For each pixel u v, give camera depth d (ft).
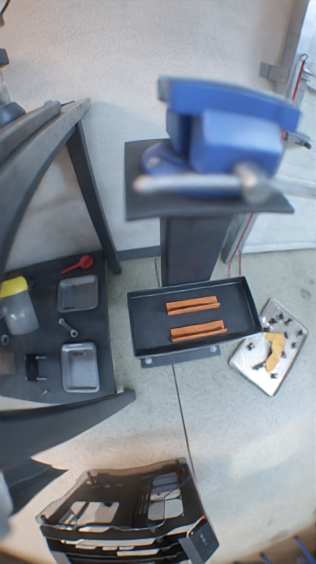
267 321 3.201
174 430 2.392
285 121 0.349
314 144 1.604
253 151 0.408
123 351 2.957
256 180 0.397
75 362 2.284
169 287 1.546
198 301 1.568
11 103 0.434
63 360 2.212
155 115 1.455
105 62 0.778
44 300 2.676
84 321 2.558
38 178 0.740
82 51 0.600
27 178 0.473
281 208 0.689
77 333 2.395
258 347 2.993
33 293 2.724
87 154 1.555
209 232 1.051
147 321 1.503
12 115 0.480
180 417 2.495
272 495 1.566
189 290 1.628
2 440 0.251
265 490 1.662
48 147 0.586
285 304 3.356
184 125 0.534
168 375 2.805
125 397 1.948
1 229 0.368
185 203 0.665
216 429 2.386
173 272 1.377
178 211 0.649
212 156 0.424
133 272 3.605
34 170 0.511
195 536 0.564
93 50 0.624
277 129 0.369
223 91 0.288
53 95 0.927
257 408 2.514
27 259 3.004
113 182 2.168
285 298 3.414
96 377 2.134
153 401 2.610
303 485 1.540
